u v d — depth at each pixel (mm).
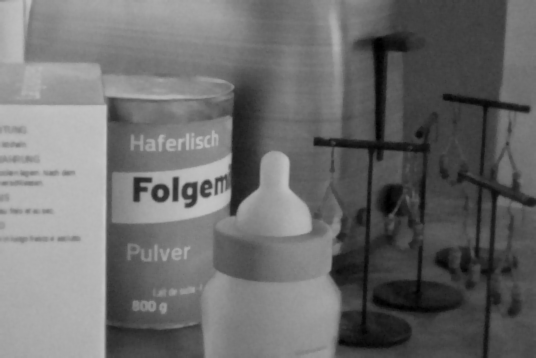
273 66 941
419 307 901
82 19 1002
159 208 840
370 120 984
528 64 2637
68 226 581
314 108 942
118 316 854
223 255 597
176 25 968
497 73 4184
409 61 4320
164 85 876
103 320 591
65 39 1011
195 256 855
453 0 4220
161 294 850
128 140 833
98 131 576
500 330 872
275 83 943
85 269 586
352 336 841
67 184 578
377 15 991
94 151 577
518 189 982
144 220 841
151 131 831
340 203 846
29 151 573
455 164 4294
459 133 4272
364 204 987
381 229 1020
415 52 4306
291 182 950
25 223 579
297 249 588
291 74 939
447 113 4282
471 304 922
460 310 909
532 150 2657
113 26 991
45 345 589
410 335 852
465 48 4223
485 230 1107
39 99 581
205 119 843
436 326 876
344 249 970
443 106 4286
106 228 847
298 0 939
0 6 1220
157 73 923
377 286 940
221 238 598
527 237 1090
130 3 984
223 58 954
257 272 589
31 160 574
